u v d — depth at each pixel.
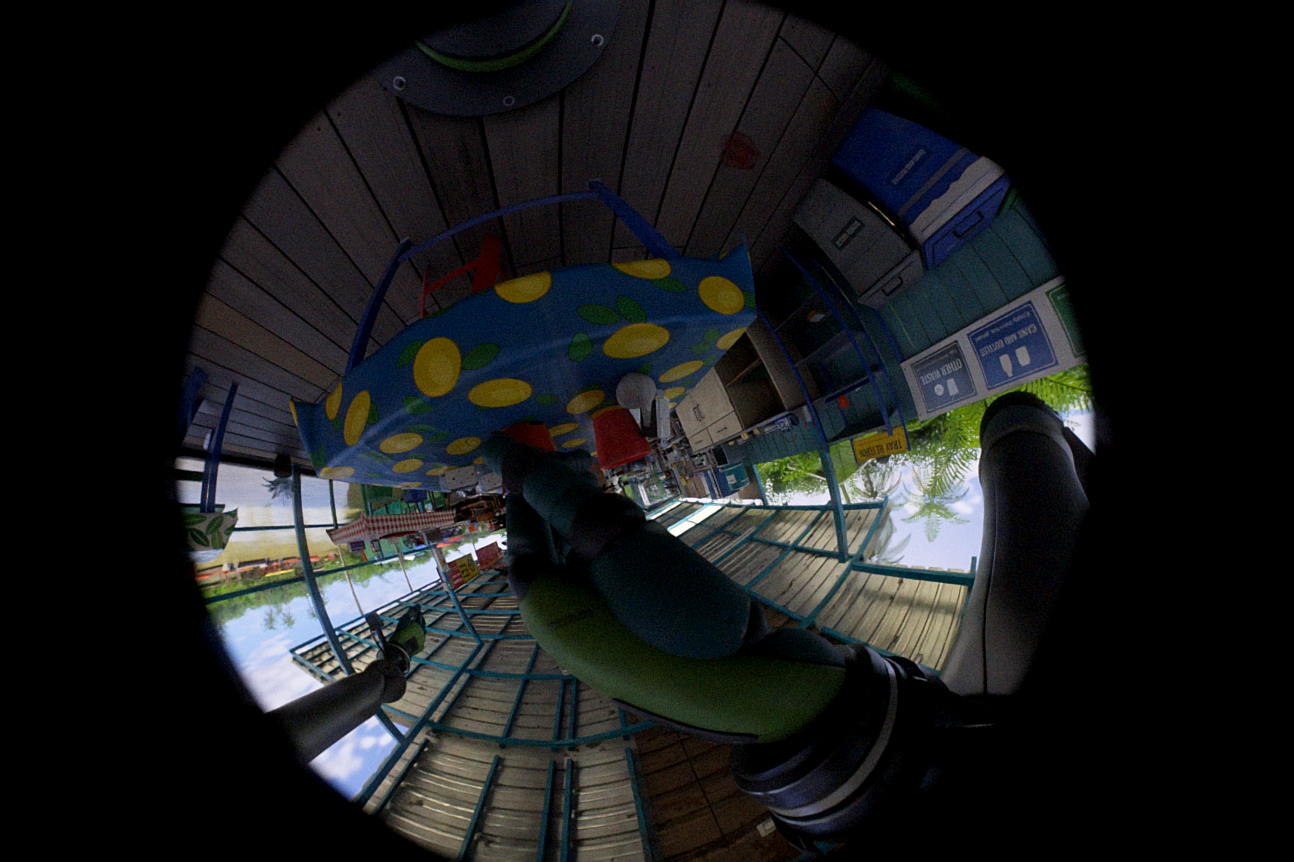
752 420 1.775
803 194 0.407
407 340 0.156
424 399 0.163
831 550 1.814
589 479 0.136
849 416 1.187
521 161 0.230
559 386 0.269
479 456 0.380
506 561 8.034
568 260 0.715
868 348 0.857
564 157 0.266
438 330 0.169
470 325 0.177
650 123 0.187
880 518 1.462
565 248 0.649
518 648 2.208
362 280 0.228
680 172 0.392
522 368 0.201
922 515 6.178
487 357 0.179
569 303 0.200
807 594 1.499
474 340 0.177
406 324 0.547
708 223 0.662
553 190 0.379
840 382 1.186
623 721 0.856
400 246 0.239
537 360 0.200
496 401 0.235
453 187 0.201
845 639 0.698
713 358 0.352
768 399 1.857
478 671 1.351
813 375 1.416
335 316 0.219
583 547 0.052
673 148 0.286
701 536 4.819
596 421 0.437
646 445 0.428
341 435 0.122
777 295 1.343
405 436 0.188
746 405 1.796
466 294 0.626
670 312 0.220
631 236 0.686
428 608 2.841
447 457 0.312
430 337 0.166
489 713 0.771
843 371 1.128
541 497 0.061
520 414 0.295
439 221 0.276
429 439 0.229
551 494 0.060
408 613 0.209
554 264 0.709
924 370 0.471
